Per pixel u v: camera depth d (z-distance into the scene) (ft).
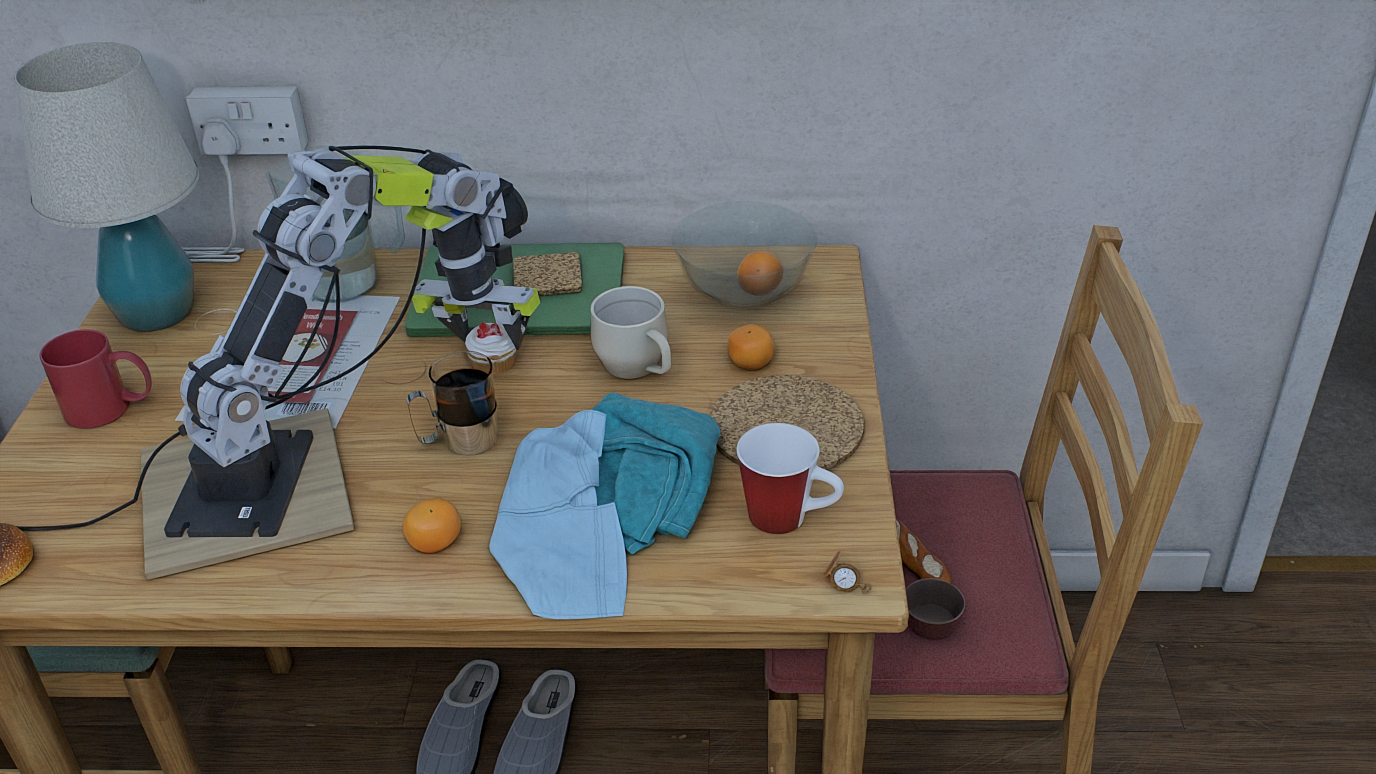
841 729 5.200
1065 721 5.852
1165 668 7.583
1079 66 6.110
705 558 4.931
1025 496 6.615
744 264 6.023
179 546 4.991
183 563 4.923
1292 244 6.635
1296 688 7.446
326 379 5.854
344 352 6.012
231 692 7.626
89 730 7.440
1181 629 7.807
